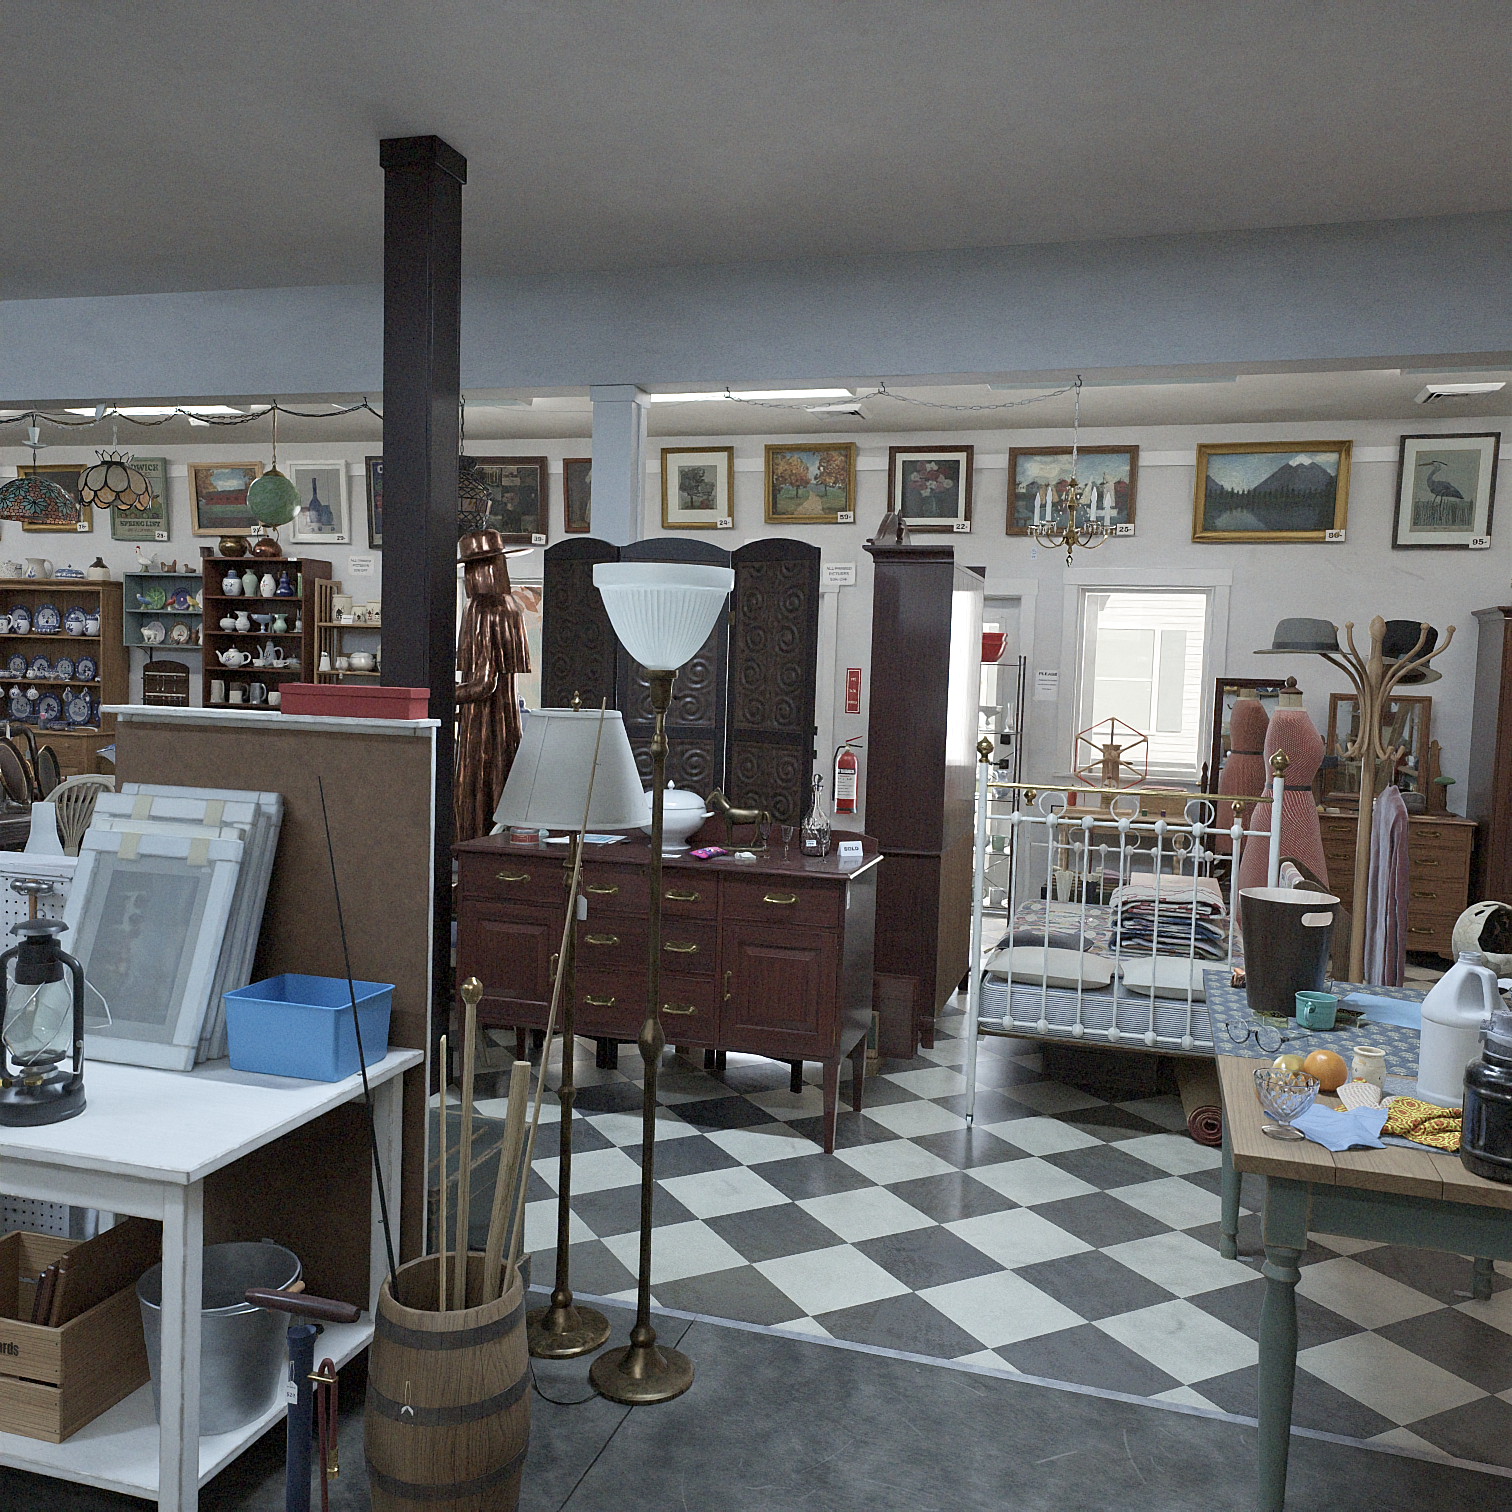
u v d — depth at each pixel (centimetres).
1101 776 829.9
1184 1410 288.4
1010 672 856.8
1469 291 495.7
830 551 876.1
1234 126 421.6
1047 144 439.0
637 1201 388.1
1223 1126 362.4
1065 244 535.8
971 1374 299.6
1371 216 499.5
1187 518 810.9
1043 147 441.5
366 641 981.1
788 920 428.2
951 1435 275.8
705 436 896.8
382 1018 270.4
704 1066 515.8
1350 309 507.3
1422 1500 261.1
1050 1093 500.0
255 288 645.1
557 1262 309.6
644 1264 291.3
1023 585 839.0
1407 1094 264.6
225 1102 244.8
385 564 462.5
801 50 377.8
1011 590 841.3
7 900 304.6
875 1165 421.9
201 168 487.6
